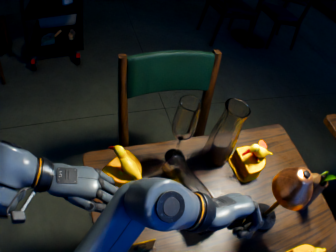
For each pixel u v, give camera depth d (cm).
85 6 295.0
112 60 224.3
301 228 64.9
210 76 101.6
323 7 545.5
